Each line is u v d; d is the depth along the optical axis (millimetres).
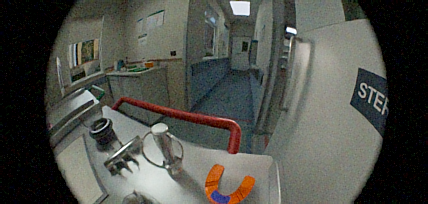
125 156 119
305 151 203
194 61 1800
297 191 152
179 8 1186
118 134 168
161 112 245
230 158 161
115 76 1377
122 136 167
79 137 96
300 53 299
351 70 75
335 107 126
